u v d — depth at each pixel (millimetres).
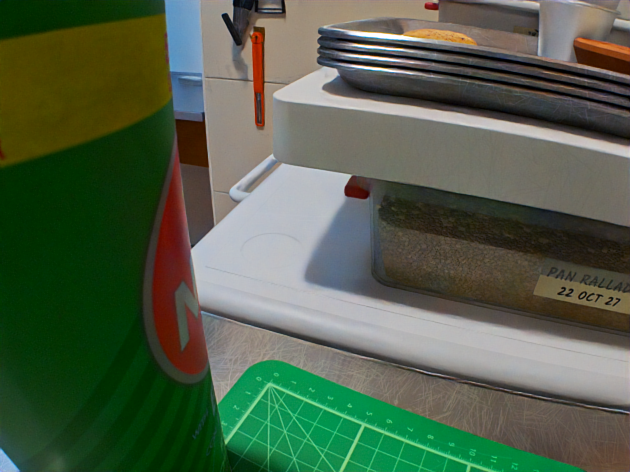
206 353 110
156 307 77
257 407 187
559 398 234
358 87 250
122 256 65
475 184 220
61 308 60
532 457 164
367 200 421
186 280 88
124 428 79
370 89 246
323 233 363
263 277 307
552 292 252
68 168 52
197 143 1496
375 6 715
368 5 717
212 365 210
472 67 209
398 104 230
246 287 297
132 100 59
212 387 118
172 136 75
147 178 67
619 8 376
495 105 225
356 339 264
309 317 275
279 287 299
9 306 54
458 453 168
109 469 82
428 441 173
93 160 55
